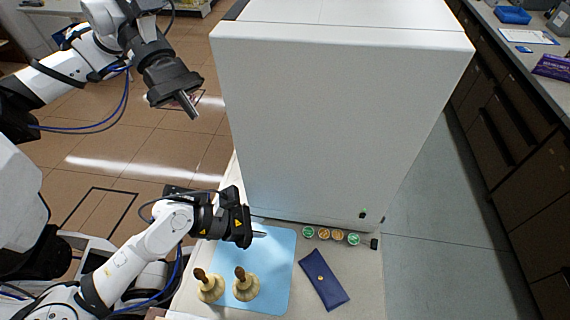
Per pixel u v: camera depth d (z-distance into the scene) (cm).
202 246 82.7
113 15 48.7
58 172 209.2
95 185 199.7
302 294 72.8
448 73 40.3
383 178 61.8
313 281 73.3
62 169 211.3
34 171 60.7
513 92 166.3
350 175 63.2
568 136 125.8
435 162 207.7
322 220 82.4
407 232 168.8
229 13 48.4
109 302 49.1
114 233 172.7
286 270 77.0
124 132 239.8
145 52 49.4
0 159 52.4
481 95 199.7
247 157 64.9
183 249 144.2
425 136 50.3
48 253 71.0
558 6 182.1
